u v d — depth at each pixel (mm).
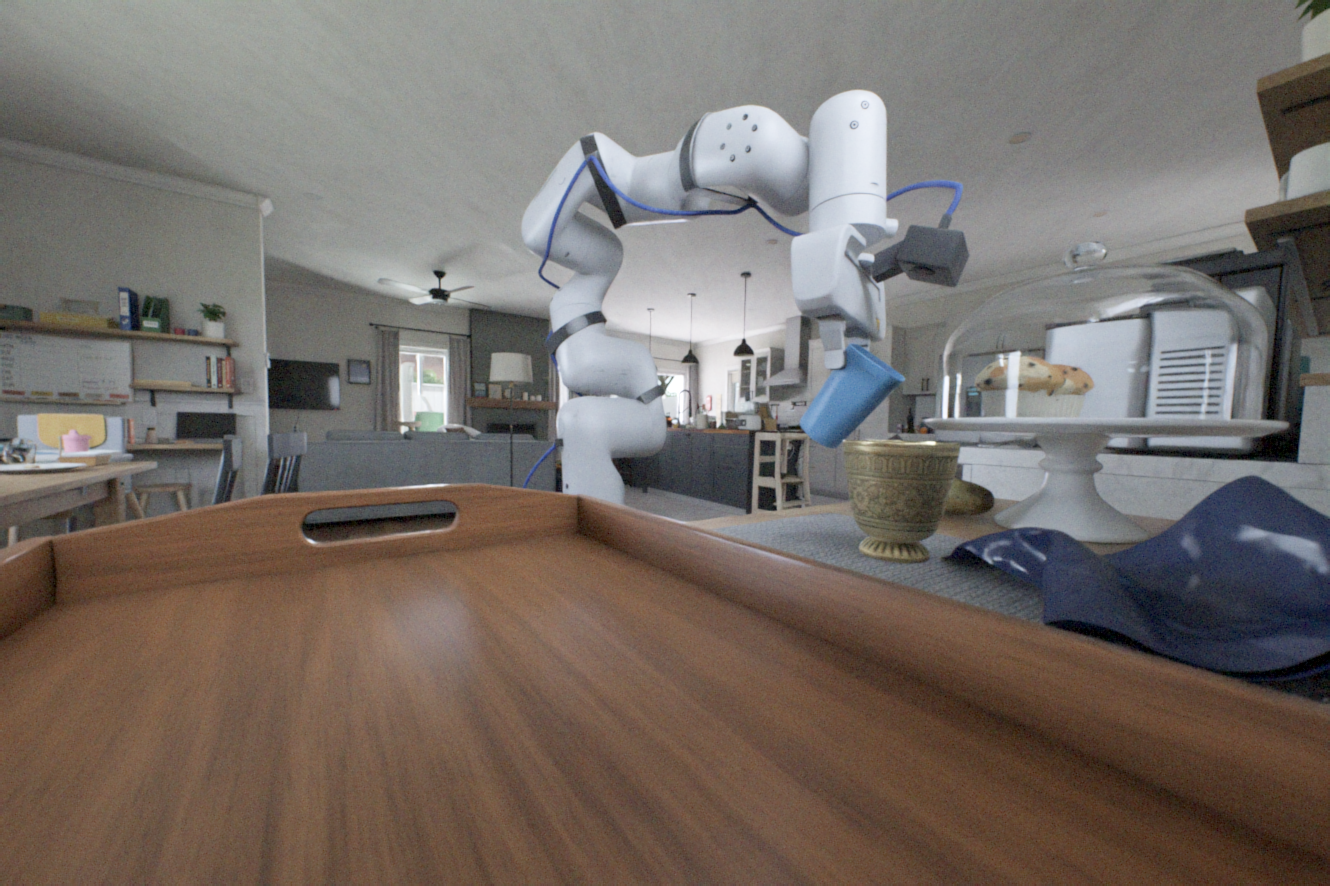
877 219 452
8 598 197
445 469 4470
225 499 1376
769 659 190
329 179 3428
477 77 2379
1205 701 119
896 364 5732
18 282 3098
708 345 9545
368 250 4855
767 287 5838
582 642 201
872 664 187
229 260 3667
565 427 679
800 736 143
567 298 730
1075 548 248
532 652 191
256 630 206
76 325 3115
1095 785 125
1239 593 244
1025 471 1032
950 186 426
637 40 2129
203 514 261
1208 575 261
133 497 2367
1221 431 363
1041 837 109
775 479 4507
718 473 5177
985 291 5363
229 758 128
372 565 300
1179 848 107
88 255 3261
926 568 330
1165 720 125
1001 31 2039
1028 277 5010
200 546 261
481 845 104
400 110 2646
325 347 6374
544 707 154
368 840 104
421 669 176
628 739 140
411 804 114
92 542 237
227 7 2003
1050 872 100
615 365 730
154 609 225
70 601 233
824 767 130
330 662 180
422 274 5615
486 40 2147
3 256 3058
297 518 286
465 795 117
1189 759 121
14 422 3123
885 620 186
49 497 1460
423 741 137
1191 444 837
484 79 2392
